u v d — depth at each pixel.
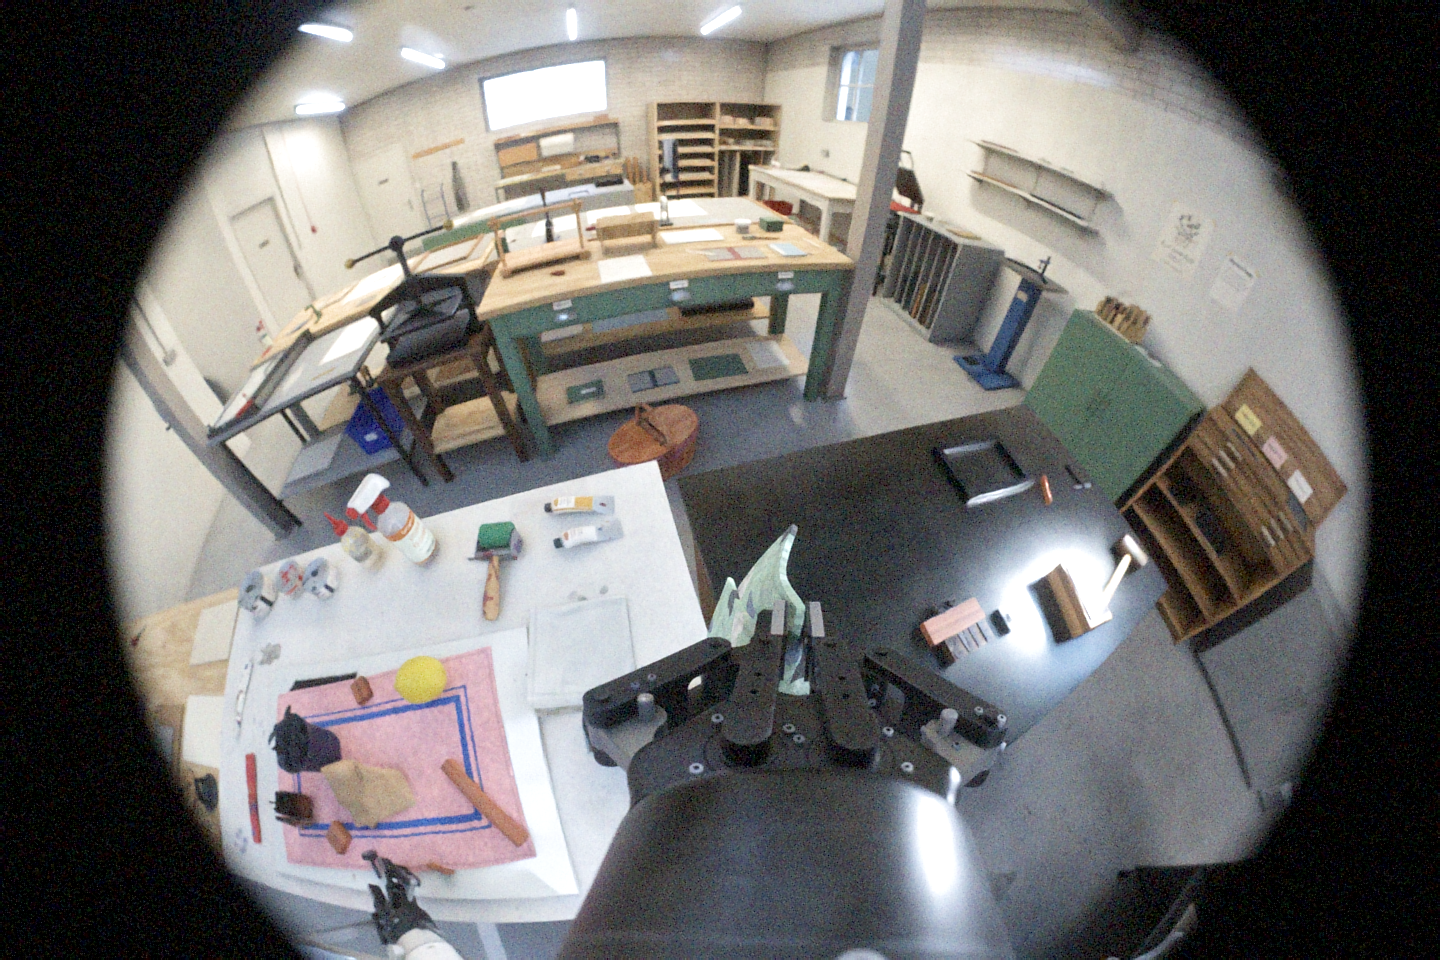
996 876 0.850
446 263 1.712
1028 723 0.496
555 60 3.357
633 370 2.236
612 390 2.114
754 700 0.099
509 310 1.335
